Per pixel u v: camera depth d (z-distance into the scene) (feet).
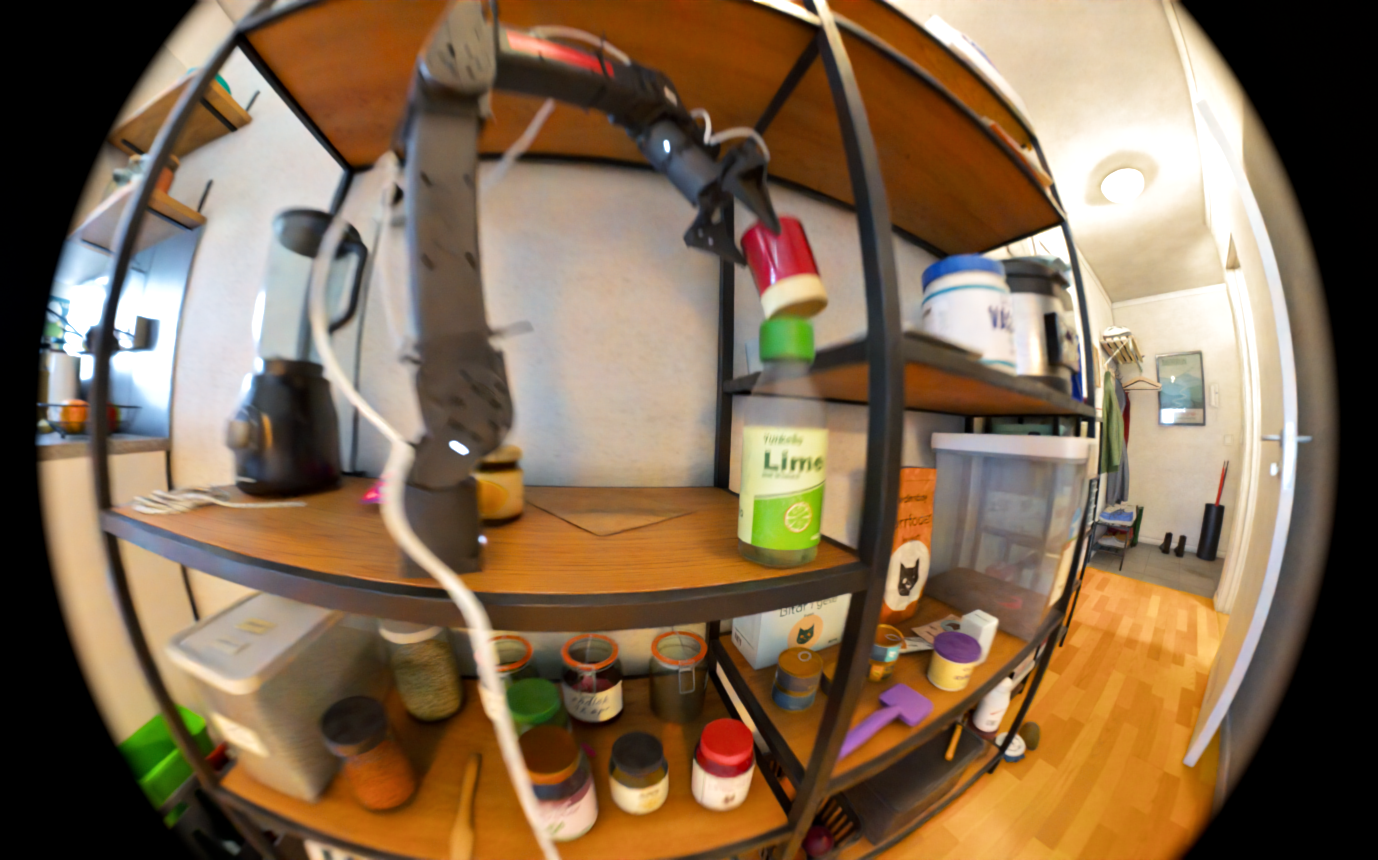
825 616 1.693
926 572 1.923
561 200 1.670
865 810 1.273
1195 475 3.268
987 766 1.403
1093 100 1.360
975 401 1.586
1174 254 2.554
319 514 0.714
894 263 0.728
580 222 1.709
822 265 2.153
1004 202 1.542
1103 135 1.714
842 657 0.778
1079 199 3.156
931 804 1.235
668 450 1.889
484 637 0.432
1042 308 1.328
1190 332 3.244
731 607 0.631
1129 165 1.801
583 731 1.288
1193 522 3.161
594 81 0.742
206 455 0.961
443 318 0.559
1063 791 0.901
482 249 1.564
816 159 1.698
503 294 1.615
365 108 0.813
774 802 0.905
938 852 0.977
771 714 1.217
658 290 1.848
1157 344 4.419
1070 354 1.282
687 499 1.509
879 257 0.717
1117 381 5.106
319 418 0.915
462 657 1.565
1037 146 1.385
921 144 1.339
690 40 0.858
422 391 0.535
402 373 1.470
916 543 1.915
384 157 1.195
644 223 1.810
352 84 0.646
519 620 0.520
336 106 0.711
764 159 0.938
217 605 0.921
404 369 1.473
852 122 0.713
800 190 2.017
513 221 1.602
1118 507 4.723
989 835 0.919
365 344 1.390
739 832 0.773
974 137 1.132
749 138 1.440
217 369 0.987
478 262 0.600
